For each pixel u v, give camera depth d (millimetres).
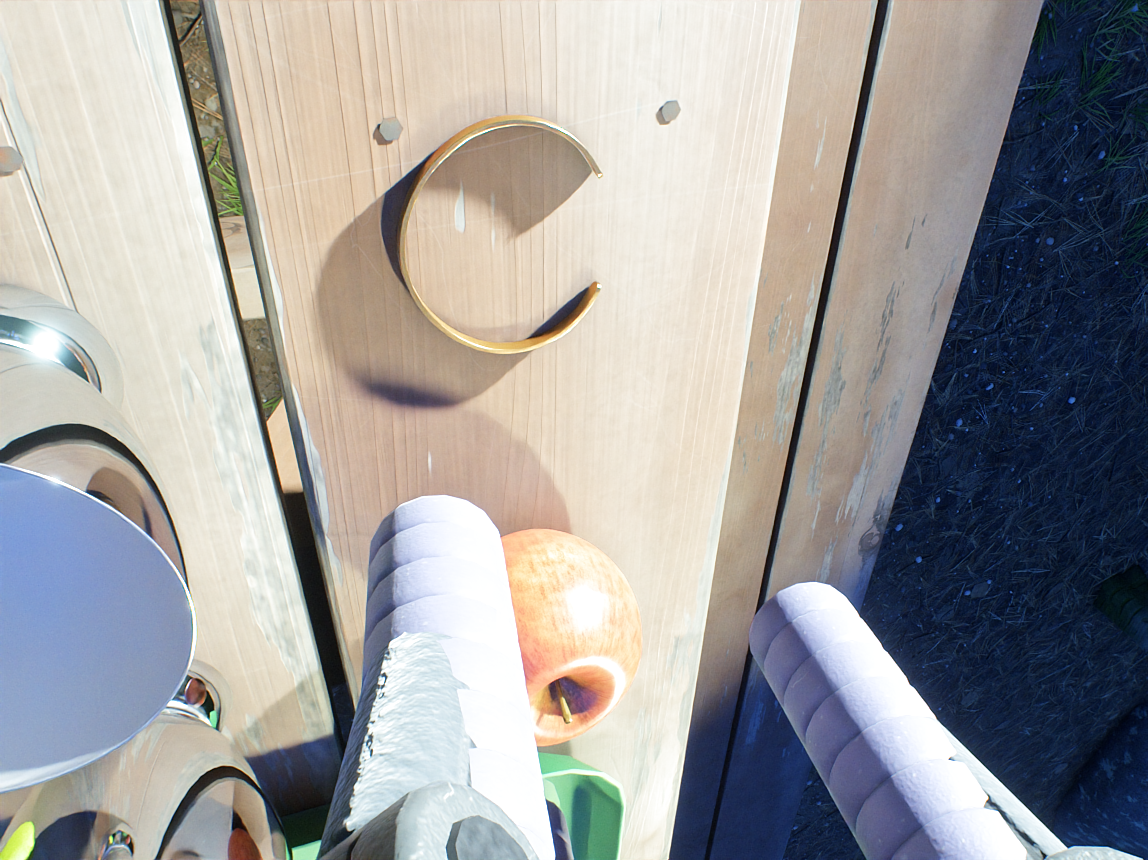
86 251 192
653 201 238
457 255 226
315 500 254
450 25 193
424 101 201
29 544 197
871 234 687
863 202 666
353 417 242
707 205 245
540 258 235
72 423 147
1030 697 2411
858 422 811
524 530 281
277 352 224
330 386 234
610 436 281
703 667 951
